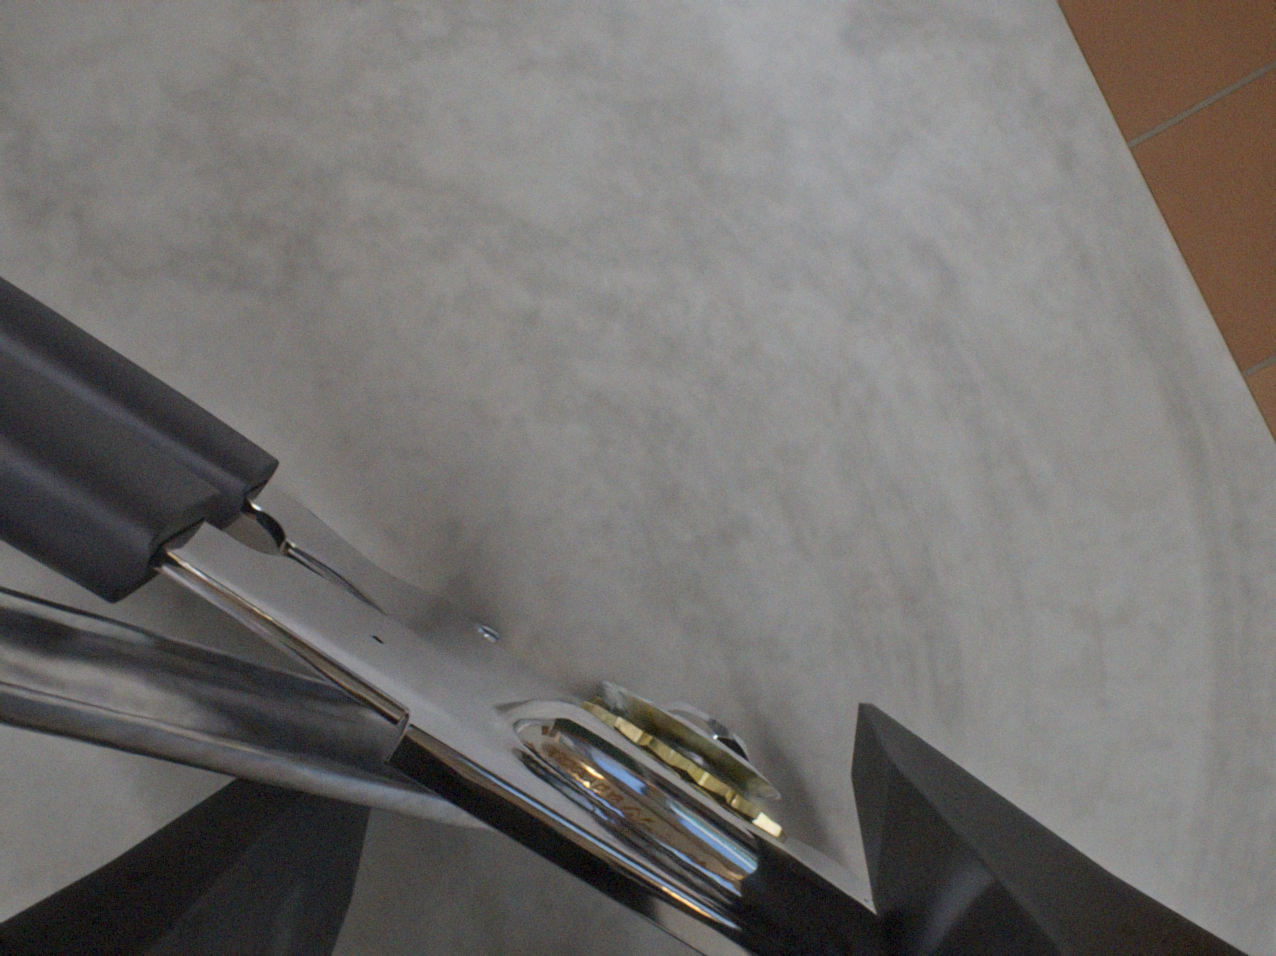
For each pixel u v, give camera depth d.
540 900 0.168
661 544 0.162
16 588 0.164
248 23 0.155
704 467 0.161
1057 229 0.157
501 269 0.158
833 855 0.167
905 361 0.159
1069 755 0.165
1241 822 0.166
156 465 0.094
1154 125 1.026
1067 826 0.166
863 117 0.155
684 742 0.114
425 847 0.167
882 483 0.161
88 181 0.157
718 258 0.158
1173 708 0.164
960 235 0.157
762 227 0.157
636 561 0.162
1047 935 0.079
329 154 0.157
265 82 0.156
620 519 0.162
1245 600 0.162
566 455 0.161
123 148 0.157
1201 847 0.166
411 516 0.162
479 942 0.169
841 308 0.158
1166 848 0.166
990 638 0.163
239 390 0.160
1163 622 0.163
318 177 0.157
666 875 0.095
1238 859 0.166
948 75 0.155
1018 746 0.165
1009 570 0.162
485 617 0.163
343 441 0.161
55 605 0.085
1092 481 0.160
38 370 0.119
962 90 0.155
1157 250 0.157
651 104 0.156
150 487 0.088
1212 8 1.015
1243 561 0.162
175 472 0.097
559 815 0.092
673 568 0.162
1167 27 1.017
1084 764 0.165
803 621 0.163
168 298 0.159
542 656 0.164
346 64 0.155
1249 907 0.167
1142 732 0.164
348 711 0.109
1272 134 1.026
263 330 0.159
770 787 0.115
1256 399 1.051
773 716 0.165
